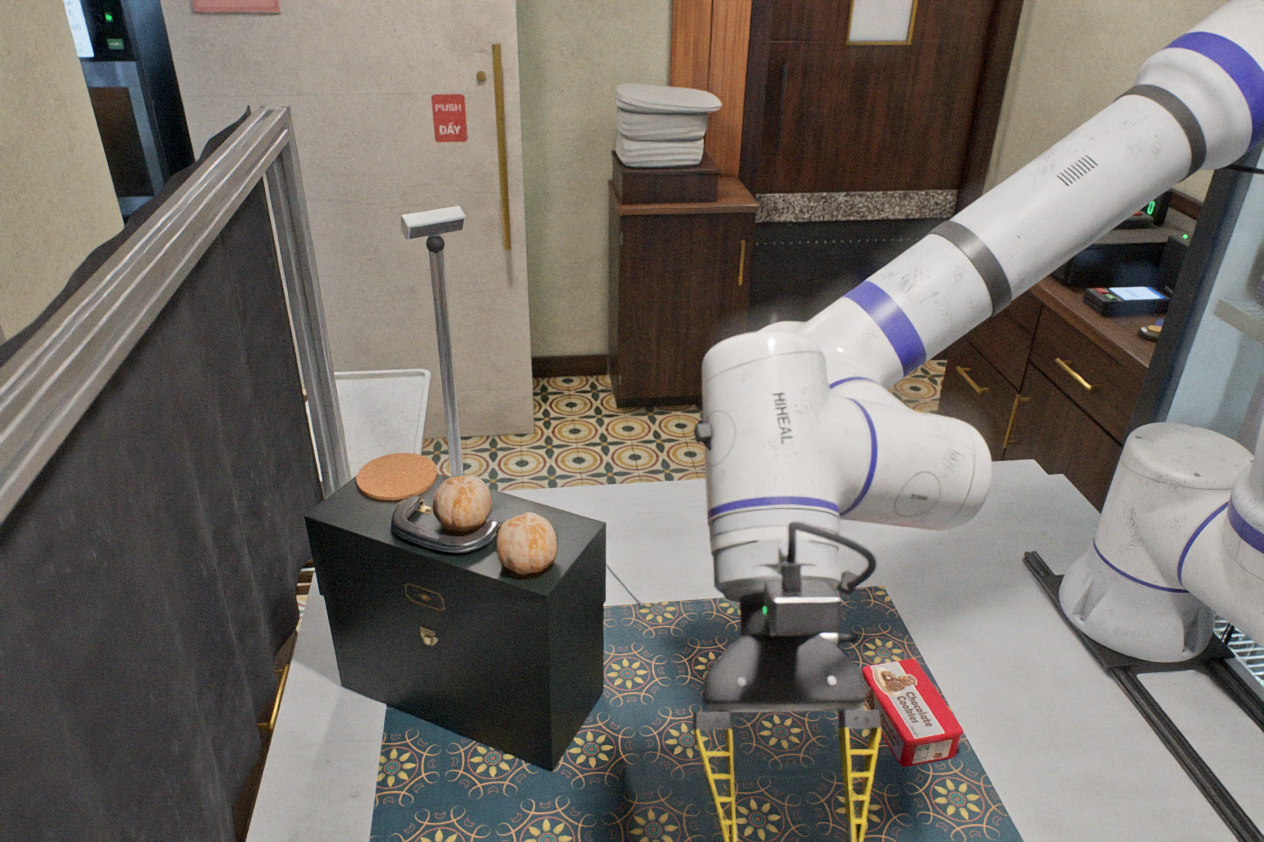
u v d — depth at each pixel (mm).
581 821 1081
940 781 1135
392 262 3028
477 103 2809
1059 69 3163
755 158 3462
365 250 2997
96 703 753
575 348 3788
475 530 1087
